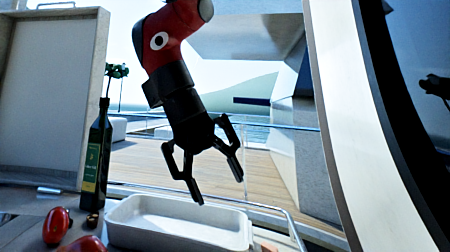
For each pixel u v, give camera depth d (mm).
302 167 2545
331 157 816
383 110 484
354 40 580
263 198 2644
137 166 3557
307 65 2811
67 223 645
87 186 817
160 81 550
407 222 513
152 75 567
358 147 617
